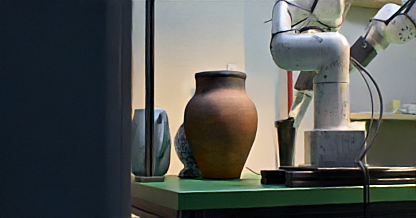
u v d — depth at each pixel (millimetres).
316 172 1206
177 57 2083
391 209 1265
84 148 88
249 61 2324
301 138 2382
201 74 1574
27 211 82
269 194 1152
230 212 1131
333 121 1272
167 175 1814
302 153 2379
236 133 1524
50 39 86
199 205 1099
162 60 2064
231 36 2157
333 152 1230
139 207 1450
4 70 82
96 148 89
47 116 85
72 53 87
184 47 2094
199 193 1101
